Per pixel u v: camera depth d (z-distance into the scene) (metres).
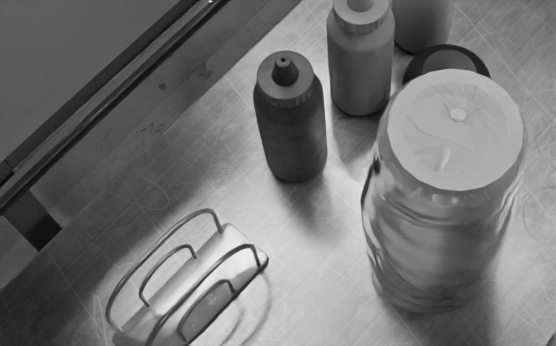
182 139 0.880
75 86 1.103
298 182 0.853
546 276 0.800
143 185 0.864
